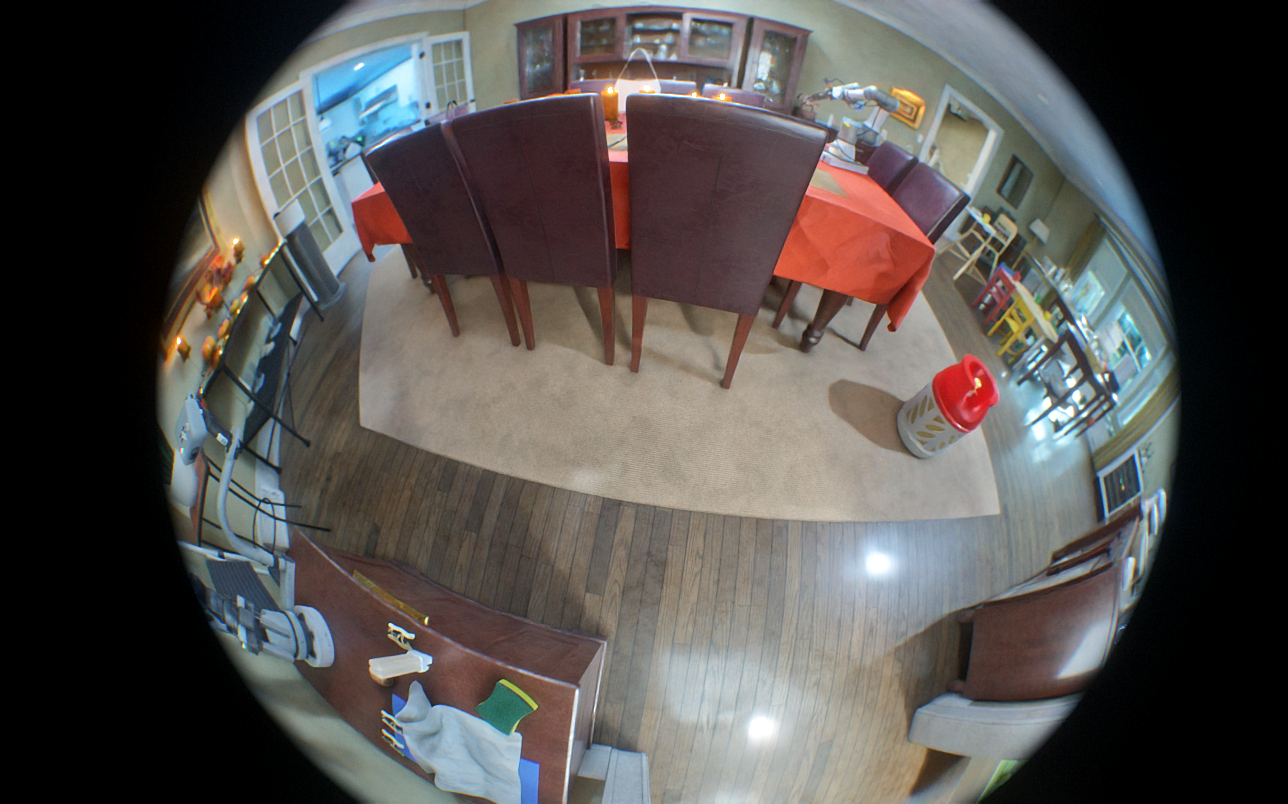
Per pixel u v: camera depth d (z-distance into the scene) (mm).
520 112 455
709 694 668
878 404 1285
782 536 964
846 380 1342
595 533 932
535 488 989
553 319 1394
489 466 1003
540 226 800
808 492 1047
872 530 976
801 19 1343
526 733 258
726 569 899
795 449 1136
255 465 570
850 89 791
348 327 1318
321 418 981
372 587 341
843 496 1043
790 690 667
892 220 741
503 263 949
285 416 927
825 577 886
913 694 574
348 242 1659
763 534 966
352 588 317
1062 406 1147
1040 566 763
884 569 891
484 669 313
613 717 604
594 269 925
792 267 904
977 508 1007
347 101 1722
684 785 448
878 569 893
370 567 515
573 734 275
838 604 831
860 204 758
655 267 873
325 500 786
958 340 1691
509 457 1030
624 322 1410
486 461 1011
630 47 1958
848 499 1037
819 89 2105
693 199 656
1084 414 1156
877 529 978
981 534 937
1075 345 880
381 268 1641
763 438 1152
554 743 256
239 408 512
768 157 509
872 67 1594
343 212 1452
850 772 401
